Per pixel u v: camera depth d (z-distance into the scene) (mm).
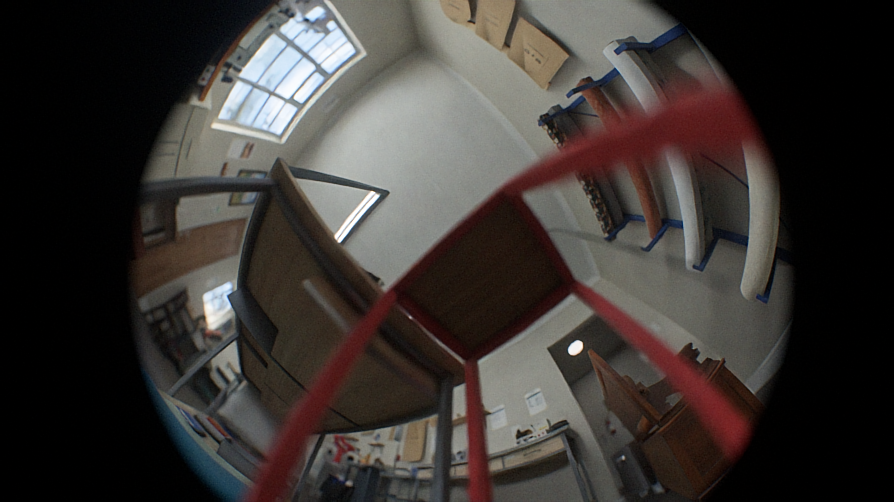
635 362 2253
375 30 552
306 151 1572
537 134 1384
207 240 767
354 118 1528
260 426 629
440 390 467
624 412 584
